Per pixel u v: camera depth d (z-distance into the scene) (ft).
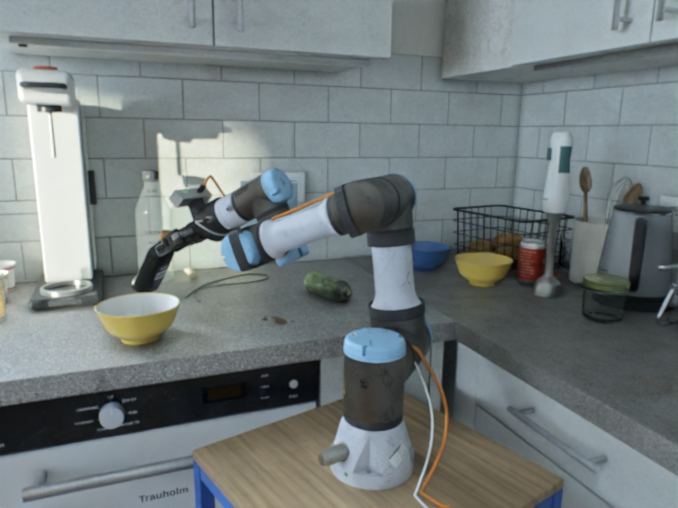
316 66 4.673
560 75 5.111
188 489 3.341
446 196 5.827
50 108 3.644
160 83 4.569
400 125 5.461
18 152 4.290
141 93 4.531
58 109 3.684
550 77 5.295
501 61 4.652
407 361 2.673
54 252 4.117
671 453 2.255
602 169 5.004
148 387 3.109
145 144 4.623
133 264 4.781
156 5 3.477
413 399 3.447
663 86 4.395
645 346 3.278
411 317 2.845
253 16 3.707
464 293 4.329
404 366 2.606
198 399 3.234
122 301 3.417
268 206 3.124
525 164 5.945
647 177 4.583
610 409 2.529
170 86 4.602
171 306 3.417
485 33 4.825
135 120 4.555
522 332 3.485
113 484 2.966
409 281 2.880
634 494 2.627
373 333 2.672
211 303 3.991
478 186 5.952
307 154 5.165
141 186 4.676
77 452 3.047
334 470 2.669
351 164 5.350
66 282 4.102
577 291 4.427
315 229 2.660
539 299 4.196
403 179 2.868
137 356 3.034
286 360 3.266
